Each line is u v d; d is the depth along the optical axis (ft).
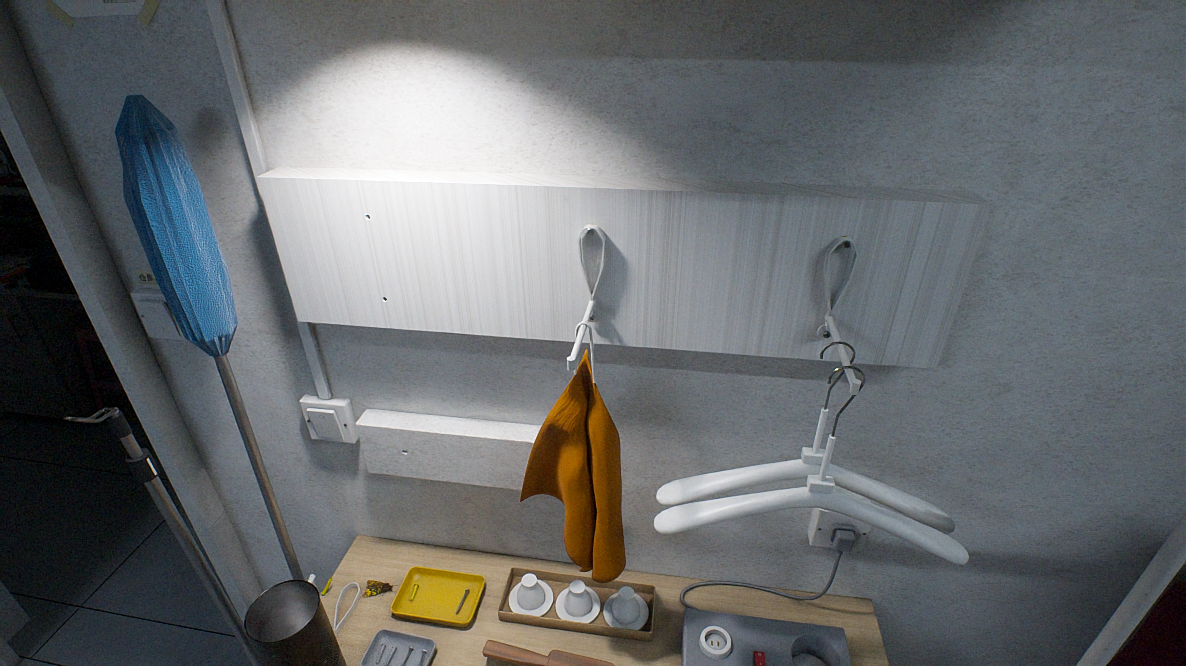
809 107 2.215
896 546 3.249
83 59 2.567
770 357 2.778
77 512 7.735
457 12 2.241
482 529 3.720
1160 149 2.087
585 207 2.381
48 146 2.728
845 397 2.822
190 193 2.531
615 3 2.143
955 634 3.536
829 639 3.070
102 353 9.344
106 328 3.132
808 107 2.215
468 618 3.391
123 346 3.206
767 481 2.579
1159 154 2.096
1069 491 2.890
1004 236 2.333
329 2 2.292
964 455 2.881
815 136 2.262
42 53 2.582
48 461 8.593
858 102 2.179
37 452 8.765
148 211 2.434
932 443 2.875
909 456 2.935
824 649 3.098
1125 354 2.493
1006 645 3.518
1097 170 2.158
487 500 3.578
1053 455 2.801
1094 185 2.185
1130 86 2.007
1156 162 2.110
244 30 2.397
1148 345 2.456
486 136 2.465
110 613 6.451
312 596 2.921
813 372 2.782
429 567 3.714
